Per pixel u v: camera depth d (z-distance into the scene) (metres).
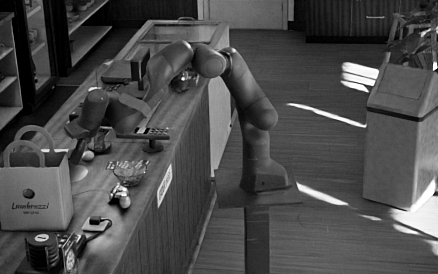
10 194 2.873
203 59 2.907
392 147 4.696
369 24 7.840
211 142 5.071
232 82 3.038
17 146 2.947
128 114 2.856
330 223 4.703
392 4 7.720
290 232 4.628
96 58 7.927
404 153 4.657
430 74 4.561
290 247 4.475
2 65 6.300
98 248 2.790
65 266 2.423
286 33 8.444
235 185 3.299
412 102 4.555
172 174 3.791
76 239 2.792
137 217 2.984
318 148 5.696
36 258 2.608
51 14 6.770
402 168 4.699
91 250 2.779
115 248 2.784
